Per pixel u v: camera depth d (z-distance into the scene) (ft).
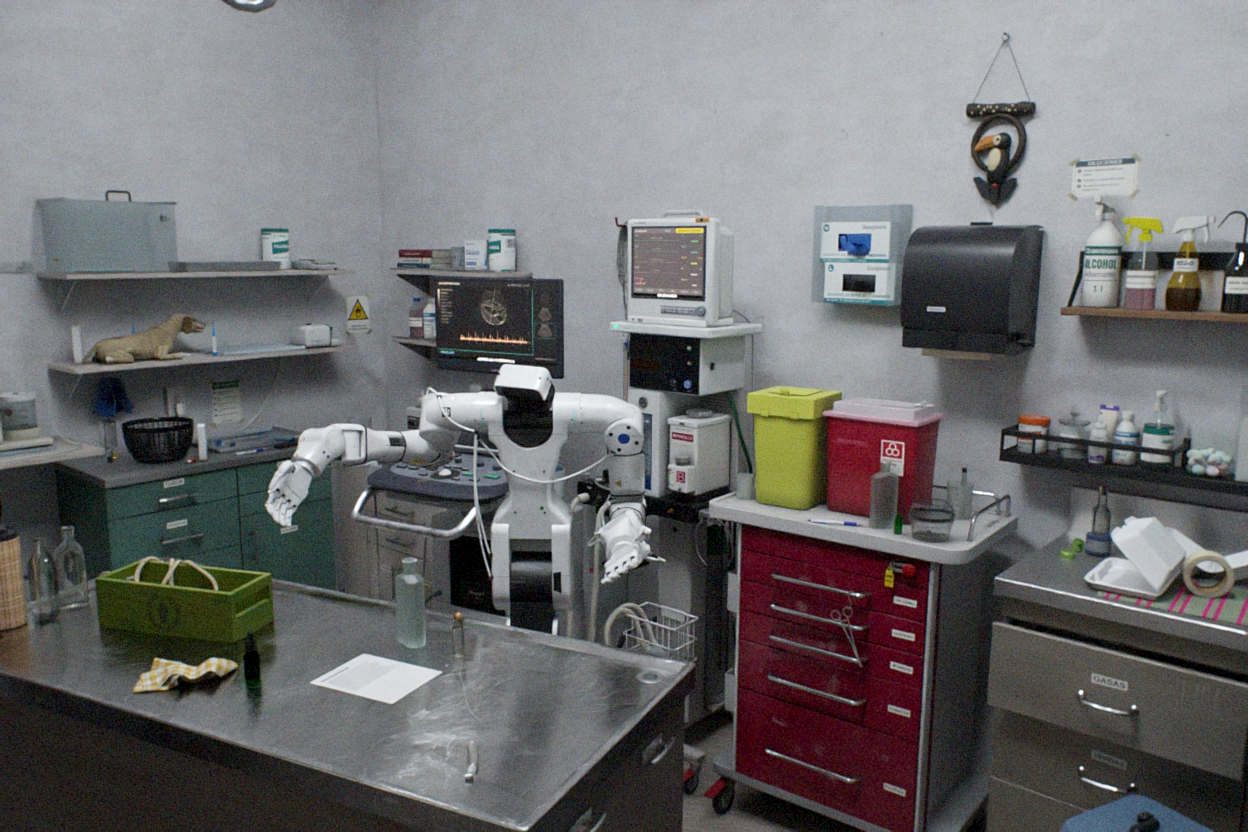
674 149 11.582
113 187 12.429
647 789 5.983
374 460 8.405
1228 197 8.020
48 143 11.823
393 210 15.209
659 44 11.537
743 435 10.598
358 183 15.053
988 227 8.813
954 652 9.007
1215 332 8.198
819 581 8.902
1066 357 8.996
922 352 9.207
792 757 9.325
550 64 12.700
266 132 13.857
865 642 8.700
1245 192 7.939
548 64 12.723
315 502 13.447
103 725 5.860
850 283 10.016
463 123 13.921
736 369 10.461
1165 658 8.450
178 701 5.950
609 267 12.470
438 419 7.955
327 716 5.770
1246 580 7.781
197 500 12.193
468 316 11.306
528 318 10.910
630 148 12.011
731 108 11.002
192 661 6.513
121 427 12.142
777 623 9.235
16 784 6.373
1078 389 8.962
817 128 10.343
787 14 10.407
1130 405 8.693
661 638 11.189
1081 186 8.732
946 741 9.105
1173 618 7.007
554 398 7.918
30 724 6.205
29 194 11.734
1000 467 9.519
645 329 10.228
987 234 8.697
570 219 12.806
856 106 10.028
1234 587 7.619
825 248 10.174
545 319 10.803
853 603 8.721
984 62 9.148
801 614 8.910
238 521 12.634
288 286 14.381
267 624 7.154
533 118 13.016
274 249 13.715
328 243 14.788
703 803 10.166
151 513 11.787
